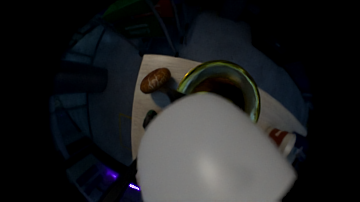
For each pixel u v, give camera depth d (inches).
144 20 12.30
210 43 35.17
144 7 7.43
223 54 35.93
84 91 30.35
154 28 16.31
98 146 65.06
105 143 60.57
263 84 36.07
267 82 35.15
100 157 54.70
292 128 5.83
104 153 62.63
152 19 12.22
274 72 32.05
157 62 6.35
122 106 48.50
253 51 31.93
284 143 3.41
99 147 65.08
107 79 44.84
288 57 14.52
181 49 37.74
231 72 2.66
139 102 7.30
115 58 41.28
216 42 34.53
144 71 6.62
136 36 20.30
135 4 5.83
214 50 36.01
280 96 34.95
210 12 27.93
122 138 54.81
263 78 35.15
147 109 7.37
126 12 7.58
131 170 5.85
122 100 47.55
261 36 19.02
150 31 17.83
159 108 7.24
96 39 36.50
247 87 2.72
